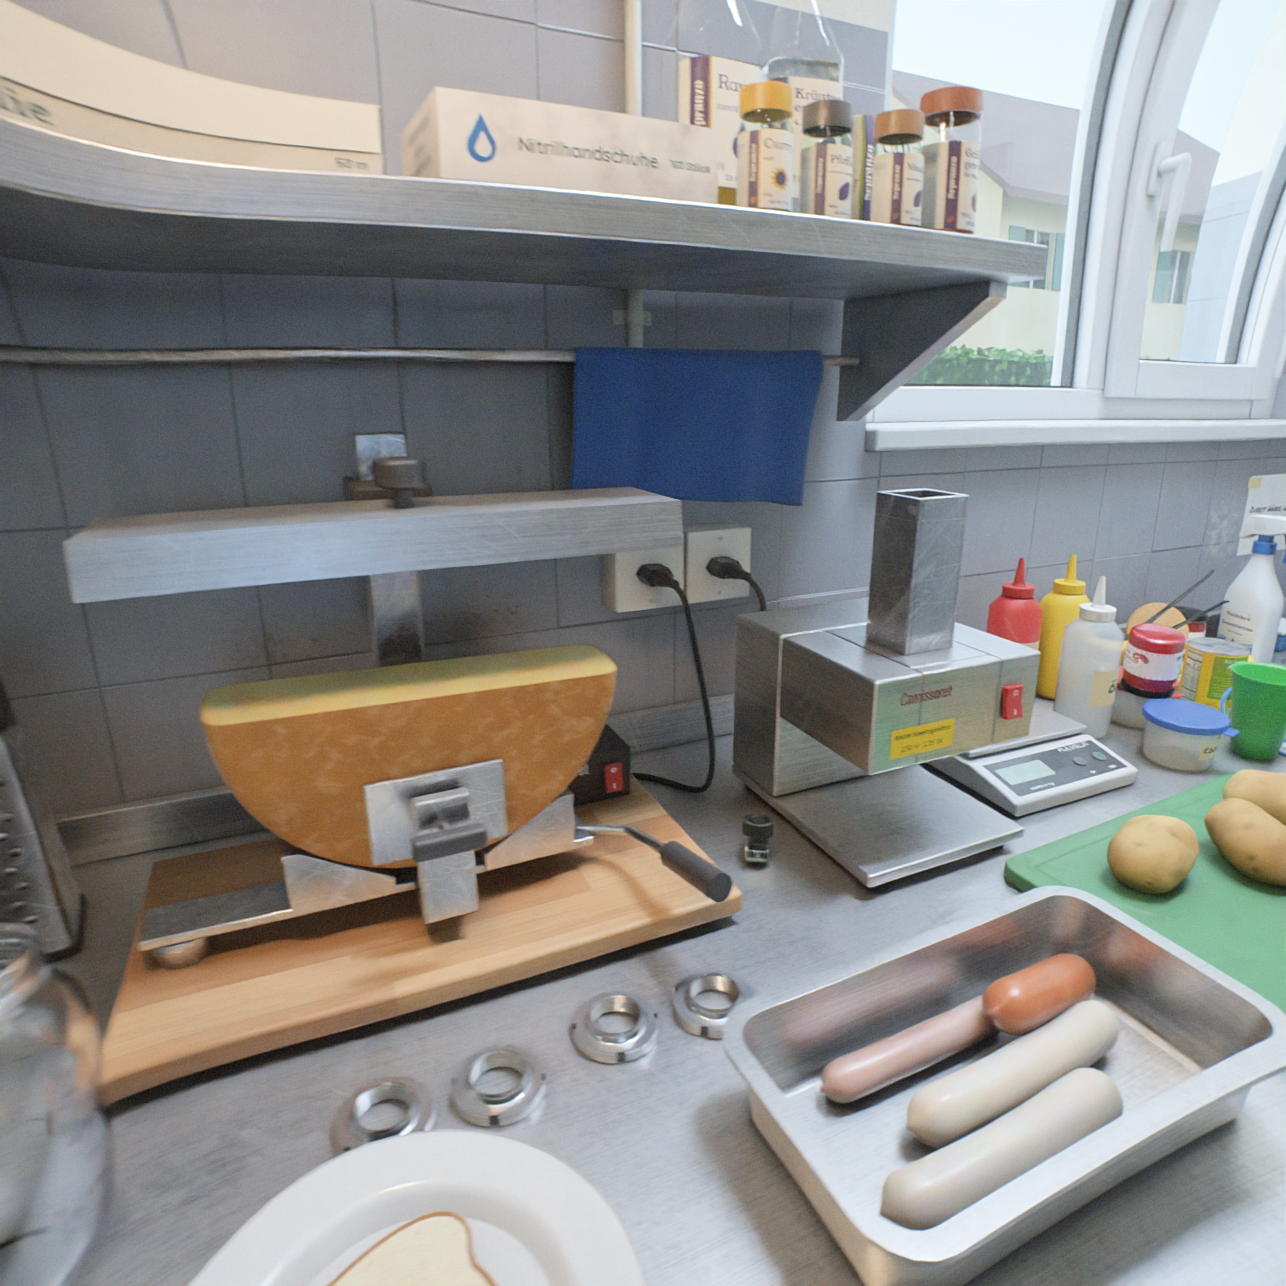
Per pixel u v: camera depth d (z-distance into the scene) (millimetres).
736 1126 484
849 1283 396
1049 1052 491
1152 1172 456
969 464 1131
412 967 577
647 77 811
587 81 788
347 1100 489
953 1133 450
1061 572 1271
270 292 721
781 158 636
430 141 546
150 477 717
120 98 455
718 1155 464
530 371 839
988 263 704
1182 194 1194
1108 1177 432
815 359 901
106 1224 438
